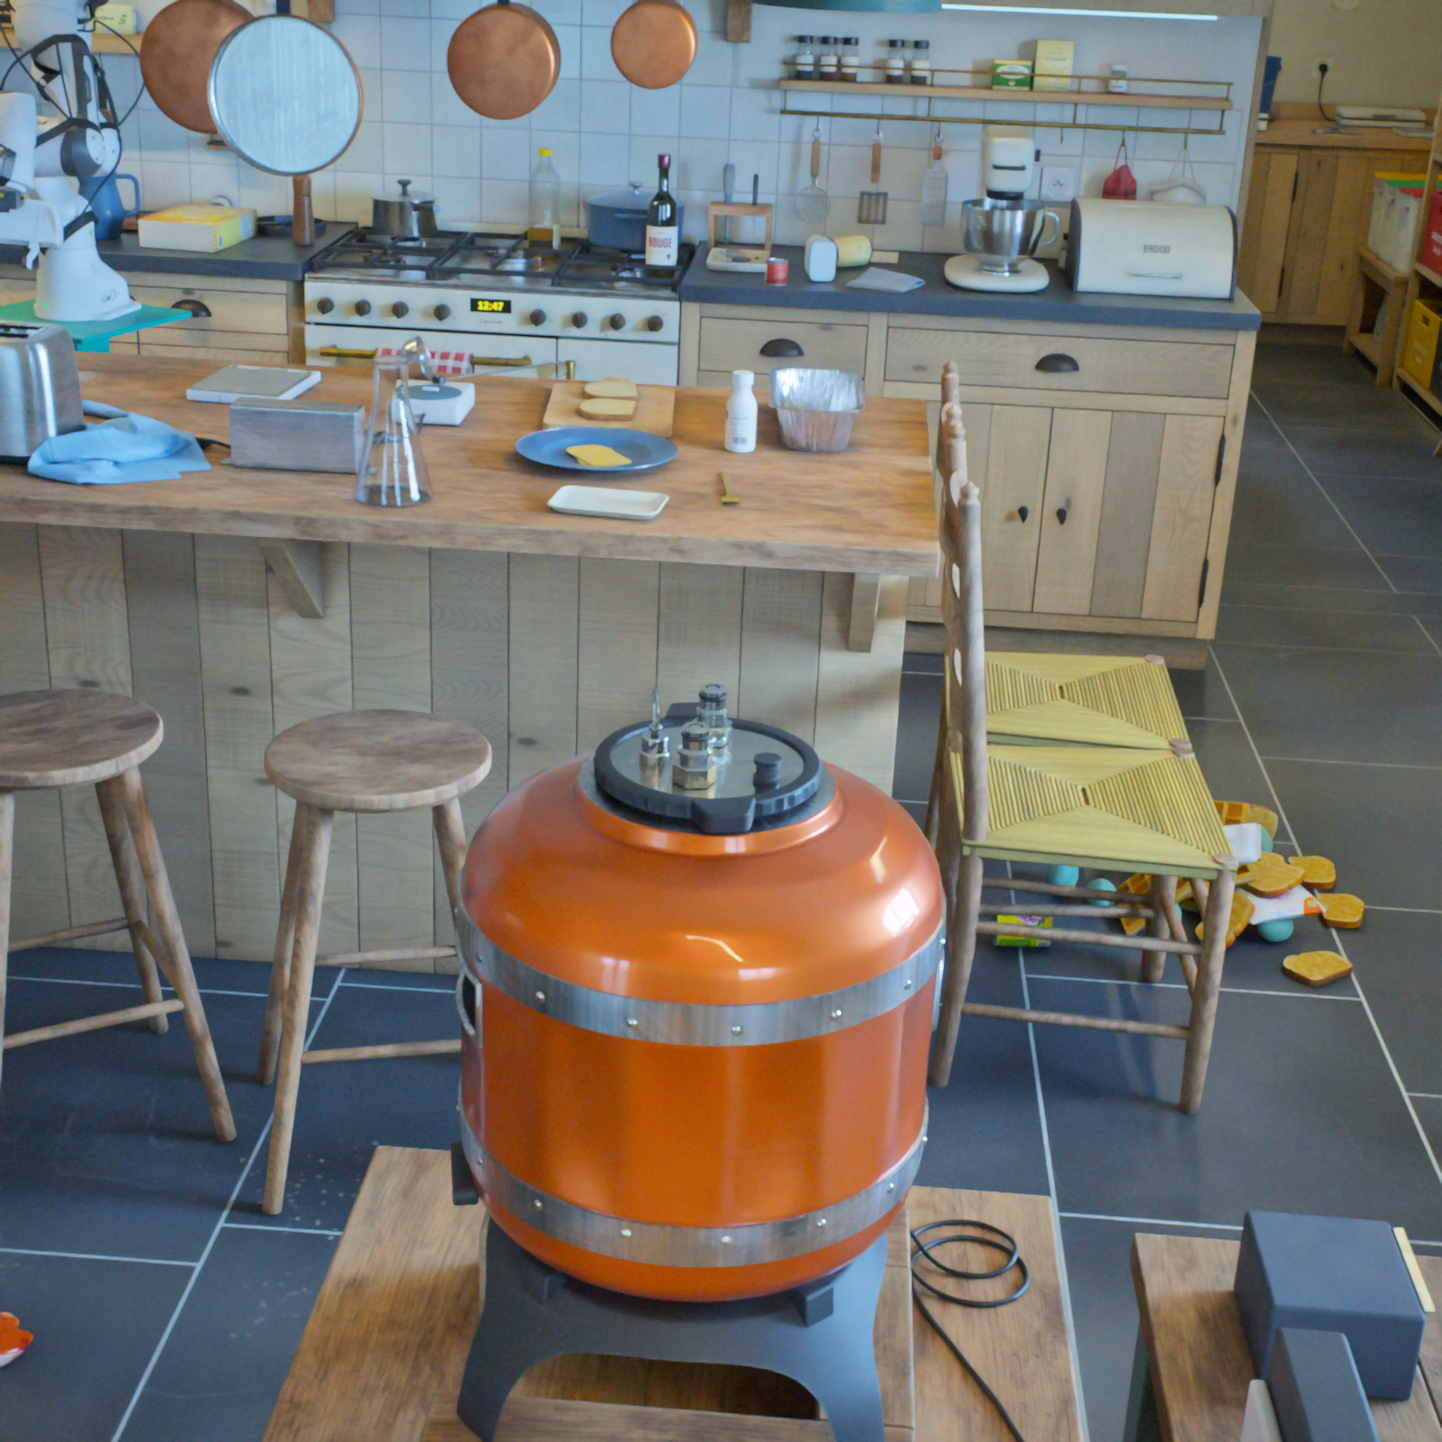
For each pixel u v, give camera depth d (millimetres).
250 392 3652
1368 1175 3231
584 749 3511
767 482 3334
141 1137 3196
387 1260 1551
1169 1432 1510
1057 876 4057
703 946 1124
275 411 3251
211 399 3663
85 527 3429
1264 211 8857
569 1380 1437
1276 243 8902
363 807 2850
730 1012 1126
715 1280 1197
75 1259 2916
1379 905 4093
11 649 3520
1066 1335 1503
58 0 3930
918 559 3035
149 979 3405
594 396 3707
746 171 5427
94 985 3613
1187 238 5022
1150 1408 1703
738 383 3460
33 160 3859
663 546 3056
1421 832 4420
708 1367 1455
